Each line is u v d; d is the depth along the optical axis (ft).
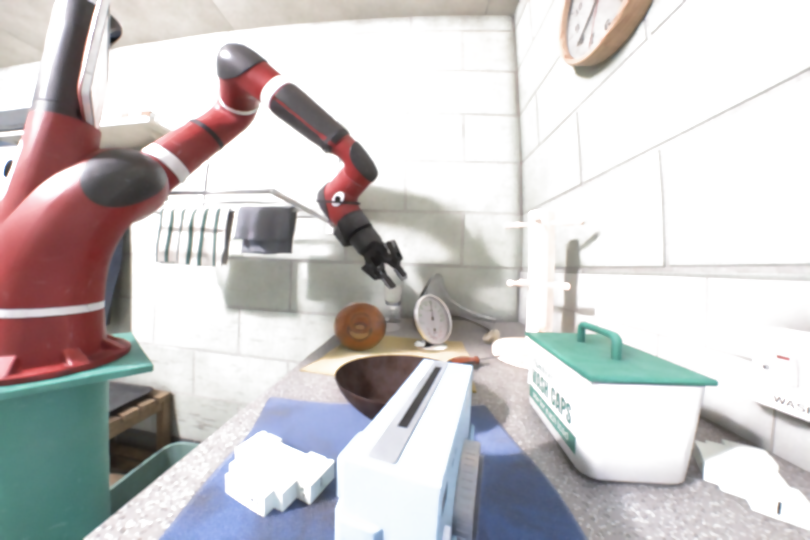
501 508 0.616
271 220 2.684
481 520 0.583
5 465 0.871
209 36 3.872
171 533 0.503
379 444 0.342
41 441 0.946
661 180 1.303
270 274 3.538
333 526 0.558
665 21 1.224
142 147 3.863
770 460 0.667
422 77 3.504
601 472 0.687
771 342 0.728
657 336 1.265
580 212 2.048
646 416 0.668
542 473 0.733
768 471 0.626
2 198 0.976
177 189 3.751
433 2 3.341
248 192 2.014
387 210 3.452
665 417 0.659
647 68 1.354
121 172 1.175
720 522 0.540
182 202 2.440
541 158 2.744
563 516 0.584
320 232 3.508
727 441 0.767
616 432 0.681
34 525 0.907
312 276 3.485
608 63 1.667
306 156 3.587
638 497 0.631
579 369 0.747
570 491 0.665
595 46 1.584
